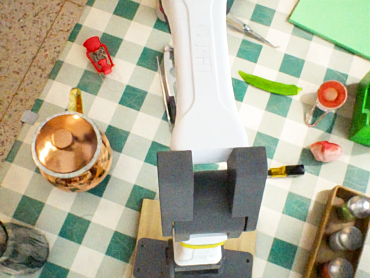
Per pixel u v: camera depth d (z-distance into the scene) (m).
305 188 0.864
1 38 1.788
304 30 0.967
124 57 0.938
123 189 0.856
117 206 0.846
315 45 0.957
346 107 0.916
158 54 0.942
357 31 0.957
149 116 0.901
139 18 0.967
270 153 0.883
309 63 0.944
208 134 0.388
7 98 1.713
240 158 0.379
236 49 0.950
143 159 0.874
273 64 0.941
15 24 1.808
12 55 1.767
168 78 0.913
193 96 0.398
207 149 0.386
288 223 0.844
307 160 0.881
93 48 0.917
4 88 1.725
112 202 0.848
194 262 0.641
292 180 0.868
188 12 0.419
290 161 0.879
